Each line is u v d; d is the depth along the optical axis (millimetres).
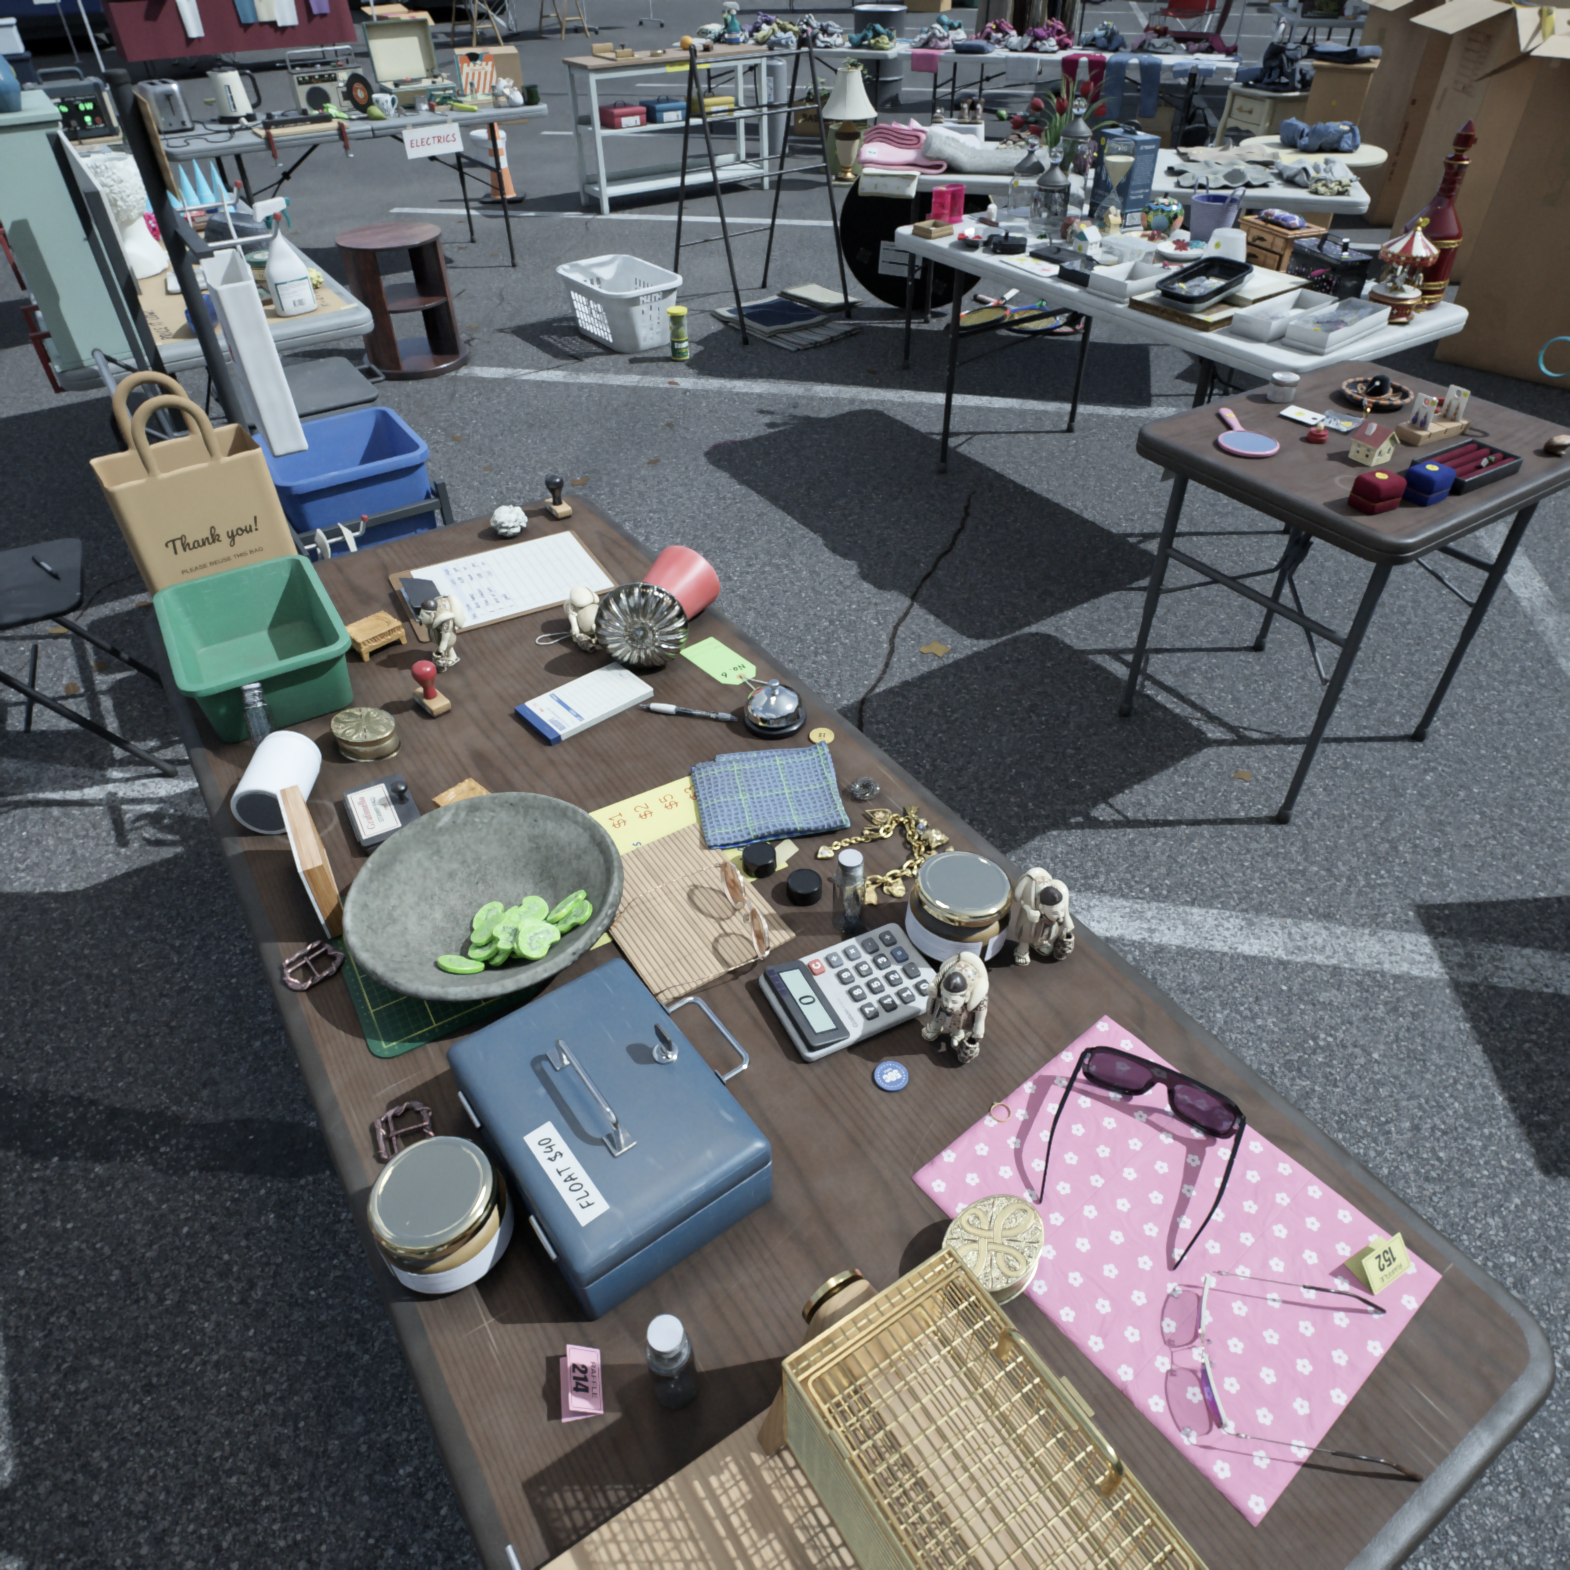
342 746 1357
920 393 4258
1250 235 2992
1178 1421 769
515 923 1085
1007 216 3471
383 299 4241
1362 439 1991
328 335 2732
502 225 6410
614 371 4482
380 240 4192
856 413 4106
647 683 1481
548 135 8677
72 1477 1387
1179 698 2681
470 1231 807
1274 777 2445
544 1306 838
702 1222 846
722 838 1222
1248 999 1967
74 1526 1345
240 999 1989
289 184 7404
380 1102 979
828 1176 920
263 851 1234
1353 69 5482
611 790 1310
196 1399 1461
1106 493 3562
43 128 2214
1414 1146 1735
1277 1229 877
